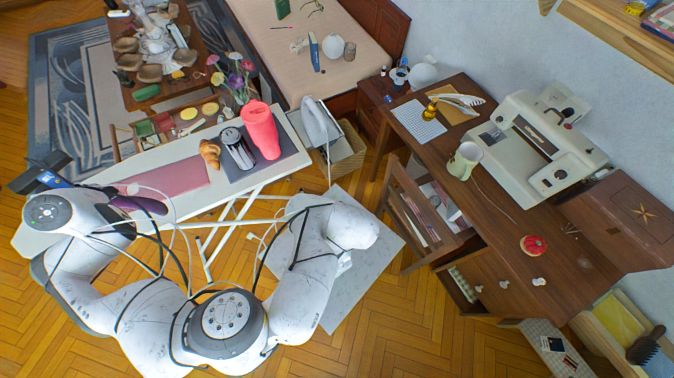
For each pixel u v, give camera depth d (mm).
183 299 457
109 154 1943
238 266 1586
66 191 492
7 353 1363
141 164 926
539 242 875
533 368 1366
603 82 882
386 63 1737
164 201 861
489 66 1227
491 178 1048
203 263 1568
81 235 493
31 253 776
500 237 933
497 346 1410
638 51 769
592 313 1045
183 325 388
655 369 980
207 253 1620
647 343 967
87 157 1928
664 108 781
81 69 2369
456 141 1132
